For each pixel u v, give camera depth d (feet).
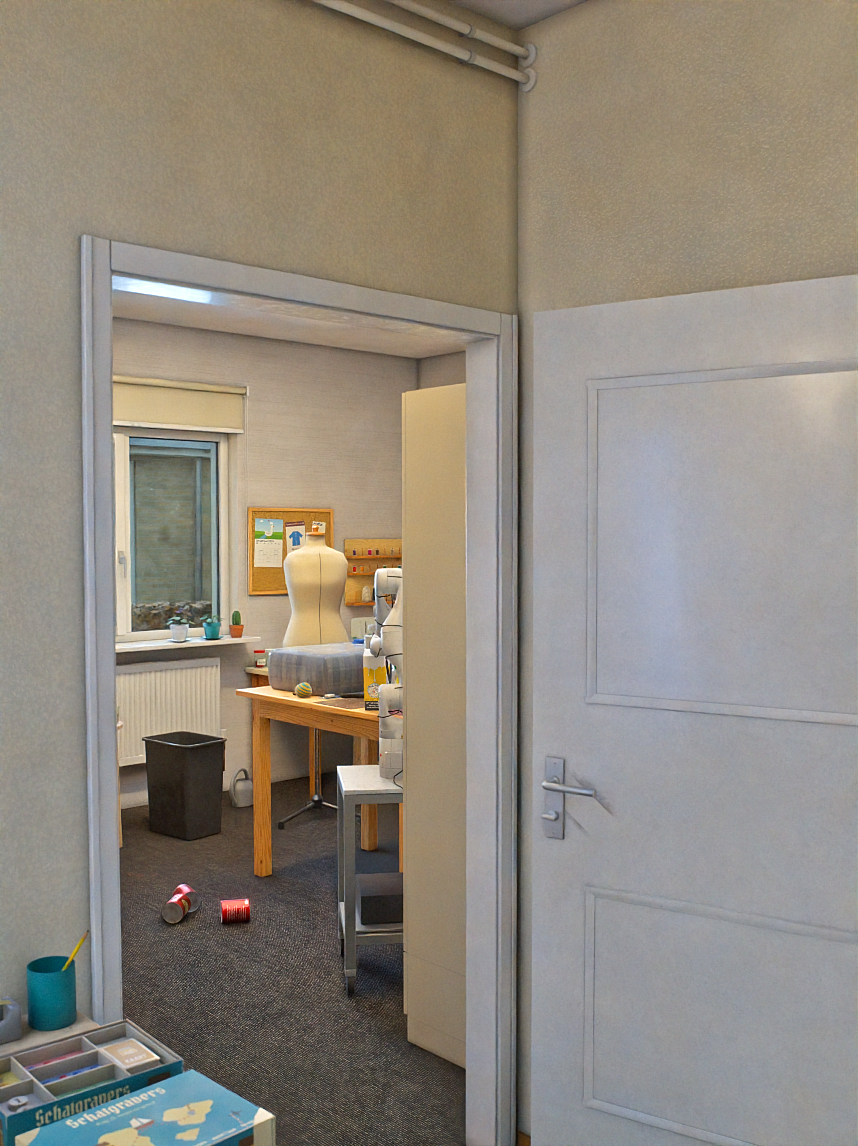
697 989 7.310
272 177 7.444
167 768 19.192
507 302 8.995
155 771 19.409
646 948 7.498
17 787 6.393
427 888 11.161
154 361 21.417
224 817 20.618
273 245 7.467
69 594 6.574
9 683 6.346
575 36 8.556
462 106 8.598
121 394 20.906
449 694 10.848
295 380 23.649
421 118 8.319
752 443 6.992
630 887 7.547
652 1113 7.512
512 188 8.997
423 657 11.105
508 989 9.183
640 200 8.166
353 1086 10.492
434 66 8.391
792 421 6.851
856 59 6.927
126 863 17.697
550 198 8.792
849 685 6.721
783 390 6.874
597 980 7.705
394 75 8.130
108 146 6.649
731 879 7.162
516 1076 9.338
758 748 7.038
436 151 8.430
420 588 11.108
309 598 19.927
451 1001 10.953
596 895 7.679
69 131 6.481
